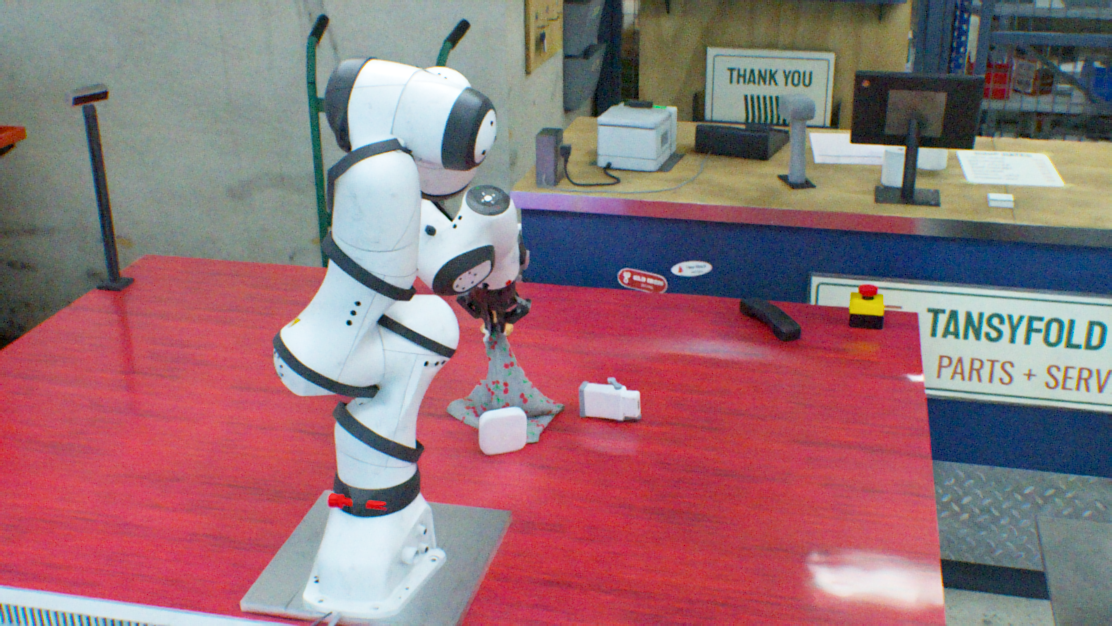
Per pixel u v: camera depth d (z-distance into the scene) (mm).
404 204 1553
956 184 2942
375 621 1717
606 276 2968
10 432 2254
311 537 1904
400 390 1727
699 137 3179
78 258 4121
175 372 2477
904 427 2248
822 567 1853
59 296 4195
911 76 2733
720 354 2537
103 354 2557
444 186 1749
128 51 3798
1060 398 2824
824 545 1905
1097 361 2773
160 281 2927
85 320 2719
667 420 2278
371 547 1737
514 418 2140
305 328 1650
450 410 2299
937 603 1770
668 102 4599
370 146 1541
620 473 2106
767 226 2834
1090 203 2805
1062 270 2721
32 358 2542
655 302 2790
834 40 4384
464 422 2271
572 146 3267
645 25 4513
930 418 2917
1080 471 2883
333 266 1618
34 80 3909
